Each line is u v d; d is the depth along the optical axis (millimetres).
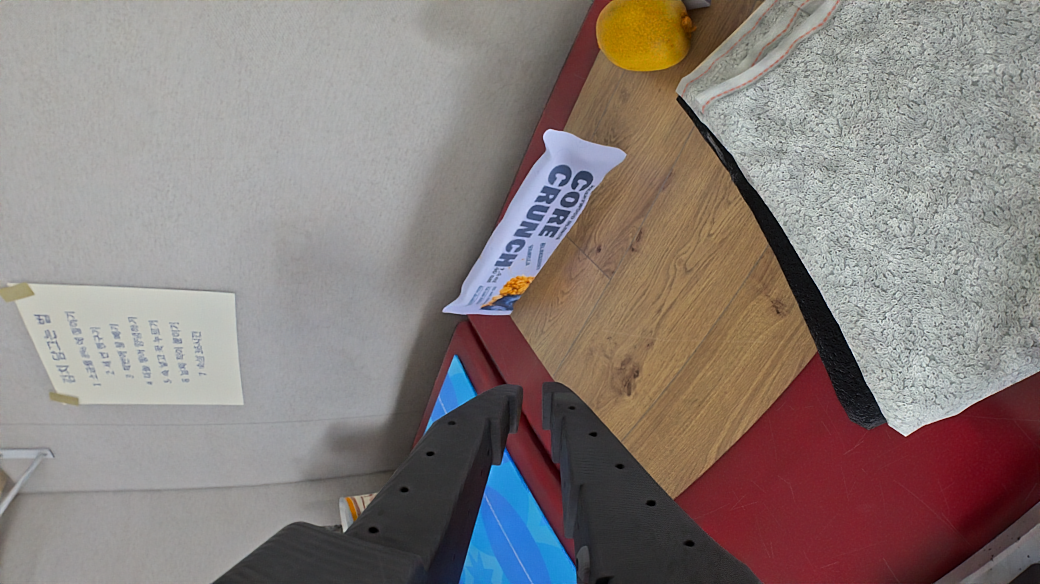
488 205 477
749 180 134
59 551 296
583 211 266
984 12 58
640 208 227
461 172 432
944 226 76
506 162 452
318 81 301
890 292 89
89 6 158
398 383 592
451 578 54
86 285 266
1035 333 56
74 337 279
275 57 268
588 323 258
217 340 391
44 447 307
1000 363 63
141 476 429
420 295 510
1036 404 72
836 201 102
